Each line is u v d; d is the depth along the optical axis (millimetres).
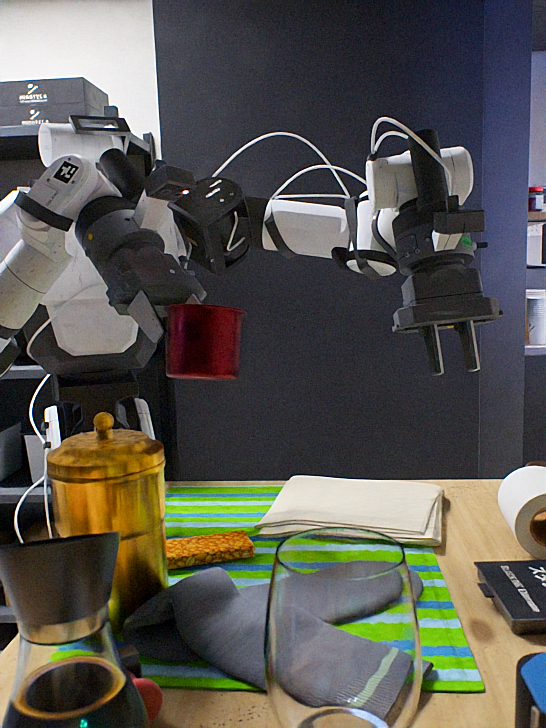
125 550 521
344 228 1106
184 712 437
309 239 1123
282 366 2021
